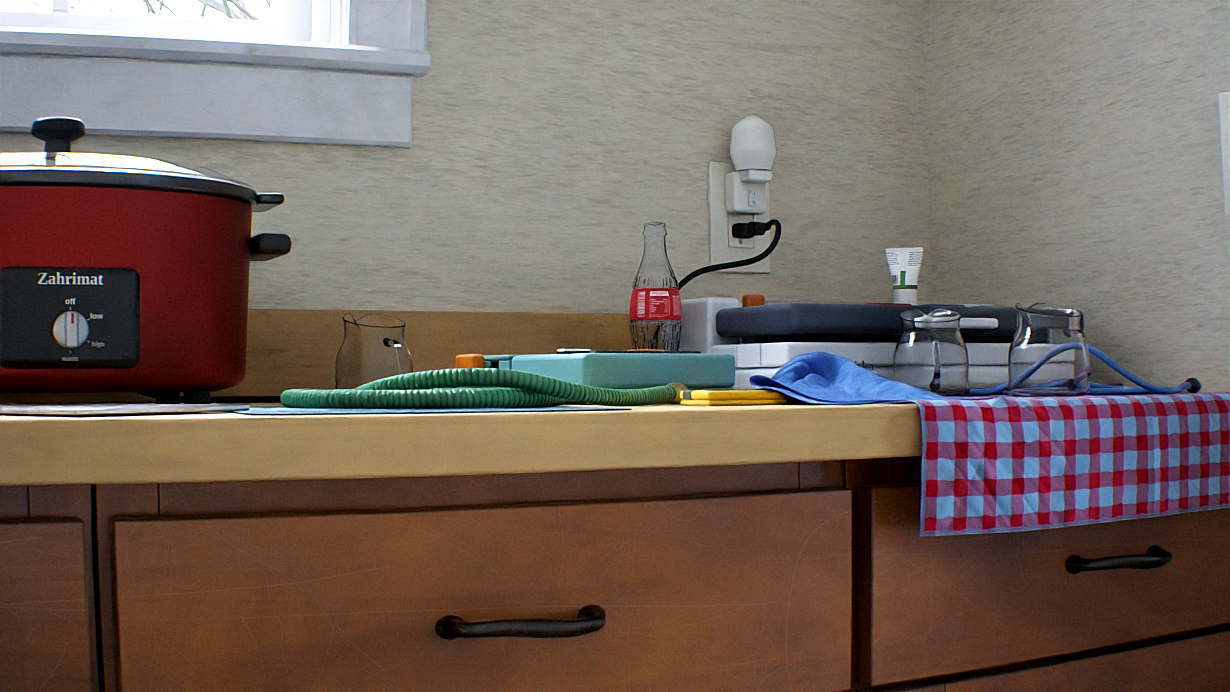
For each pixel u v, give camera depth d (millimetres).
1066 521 1079
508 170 1553
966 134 1747
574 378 1147
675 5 1651
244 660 835
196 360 1118
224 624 830
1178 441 1140
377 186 1486
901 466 1083
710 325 1466
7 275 1013
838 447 993
